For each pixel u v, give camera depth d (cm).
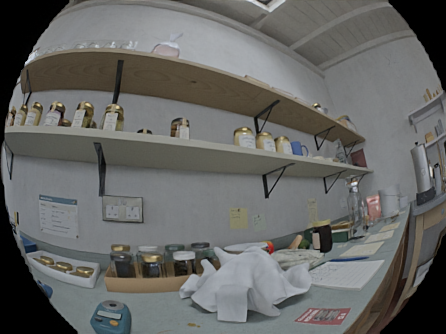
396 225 51.6
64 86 49.9
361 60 141.5
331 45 150.9
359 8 80.0
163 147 49.8
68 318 6.7
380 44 109.8
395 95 111.6
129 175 61.6
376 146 136.6
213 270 34.8
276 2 107.5
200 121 84.0
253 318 22.1
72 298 15.8
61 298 12.3
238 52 117.6
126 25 77.1
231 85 74.4
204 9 112.2
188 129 56.5
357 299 17.5
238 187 83.8
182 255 43.4
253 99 85.4
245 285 28.9
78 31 57.3
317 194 113.5
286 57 156.9
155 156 55.7
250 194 85.9
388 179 122.8
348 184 64.1
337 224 96.3
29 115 26.2
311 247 72.0
